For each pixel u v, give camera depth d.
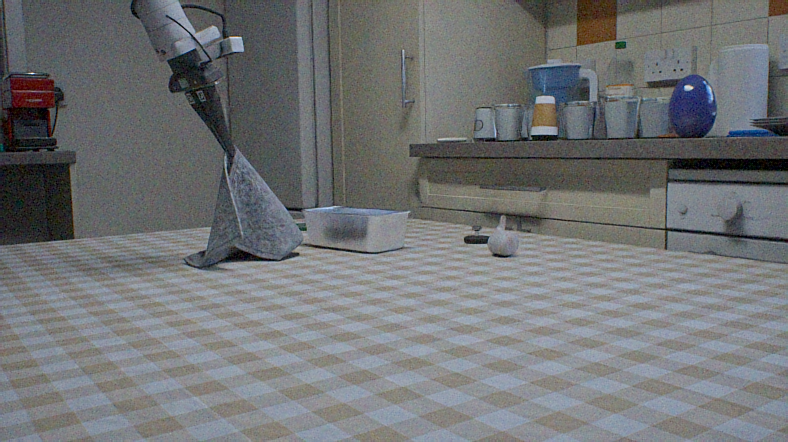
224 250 1.260
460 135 2.187
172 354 0.714
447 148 1.907
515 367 0.650
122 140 2.708
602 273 1.094
